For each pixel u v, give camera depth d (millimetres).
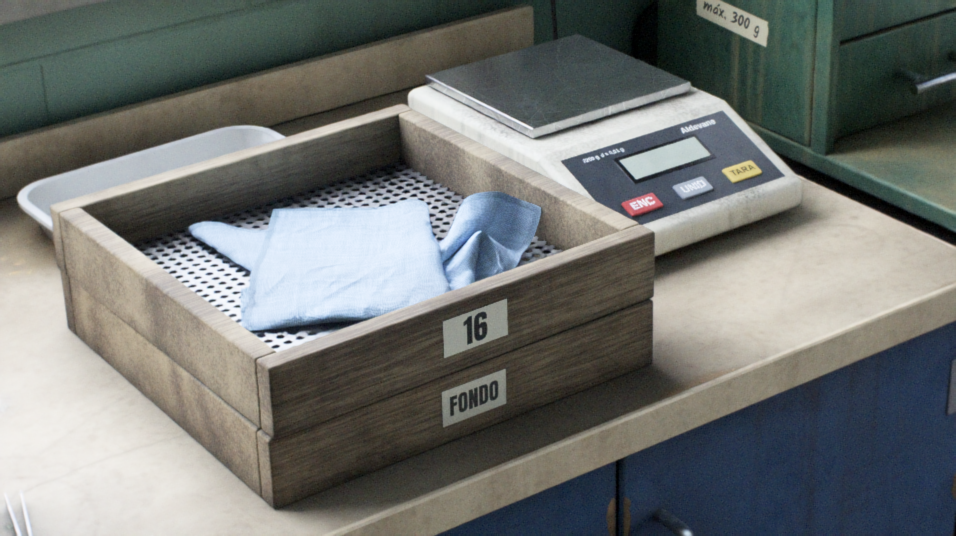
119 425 1323
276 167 1485
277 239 1424
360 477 1257
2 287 1510
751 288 1475
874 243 1537
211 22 1741
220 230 1424
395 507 1226
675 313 1443
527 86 1629
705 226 1519
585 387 1345
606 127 1572
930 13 1850
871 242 1539
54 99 1680
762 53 1837
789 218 1582
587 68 1662
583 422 1310
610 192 1511
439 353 1257
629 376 1363
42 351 1417
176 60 1735
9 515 1228
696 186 1533
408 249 1368
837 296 1460
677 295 1468
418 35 1840
